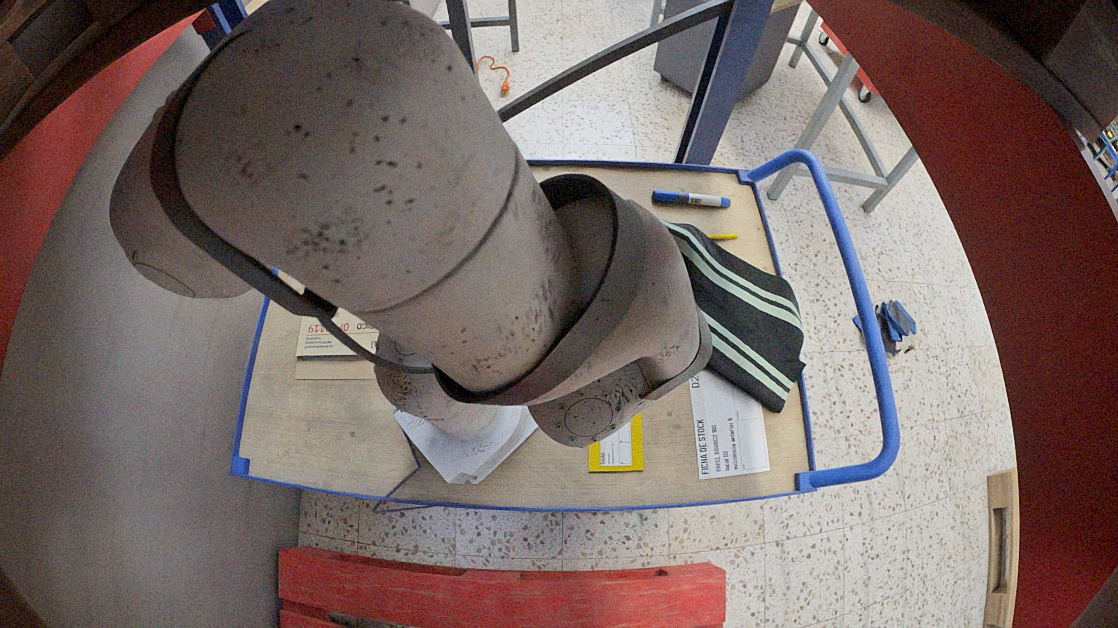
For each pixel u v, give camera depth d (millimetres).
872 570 958
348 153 69
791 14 1341
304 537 1018
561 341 152
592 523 1063
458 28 782
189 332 673
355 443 511
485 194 99
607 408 247
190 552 580
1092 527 76
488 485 494
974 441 1097
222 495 728
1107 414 85
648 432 521
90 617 256
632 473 501
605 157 1573
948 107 215
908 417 1154
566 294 151
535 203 123
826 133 1703
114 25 92
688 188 680
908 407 1169
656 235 167
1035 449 145
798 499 1071
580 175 163
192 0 102
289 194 69
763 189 1528
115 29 93
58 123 226
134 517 452
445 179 87
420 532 1045
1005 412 1131
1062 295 130
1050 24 69
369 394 538
